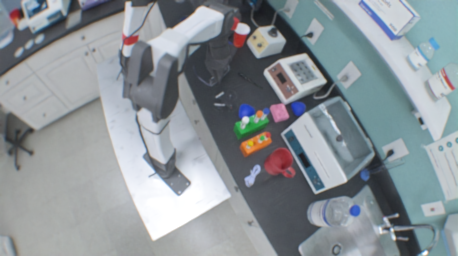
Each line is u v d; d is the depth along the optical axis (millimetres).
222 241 1357
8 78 548
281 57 1017
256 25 1068
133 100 311
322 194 771
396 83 640
